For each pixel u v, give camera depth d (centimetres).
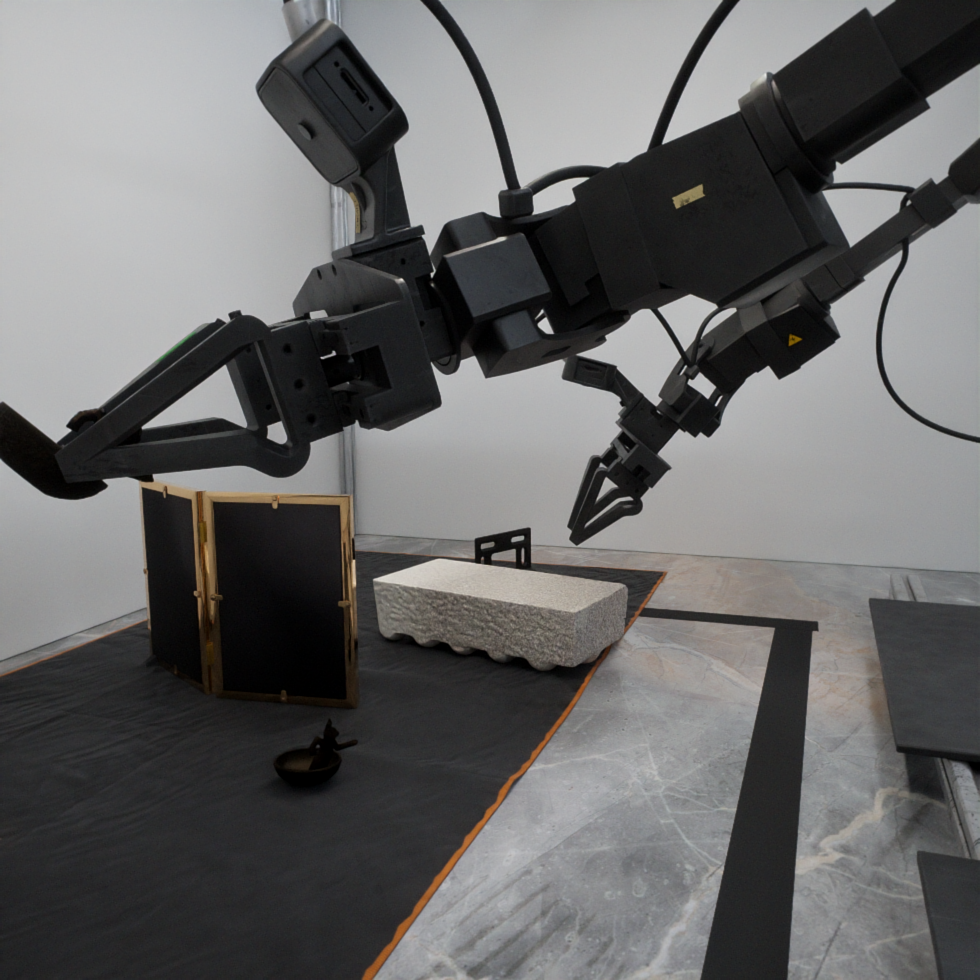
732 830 54.2
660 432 83.9
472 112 133.5
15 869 50.7
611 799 58.3
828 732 68.3
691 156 32.6
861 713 71.9
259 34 122.4
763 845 52.5
